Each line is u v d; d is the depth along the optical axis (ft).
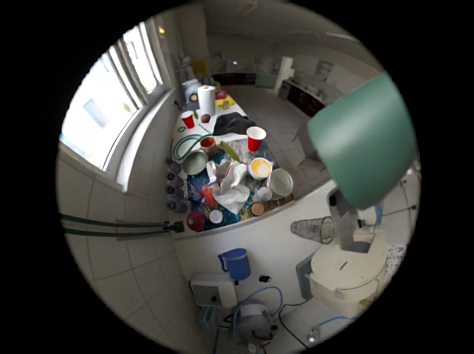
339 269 0.328
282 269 0.880
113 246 0.199
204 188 1.352
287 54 5.219
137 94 0.668
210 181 1.305
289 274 0.831
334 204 1.750
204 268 0.879
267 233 1.120
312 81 5.407
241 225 1.162
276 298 0.644
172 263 0.739
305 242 1.034
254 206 1.022
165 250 0.758
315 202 1.297
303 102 7.172
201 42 1.792
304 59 3.751
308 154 3.995
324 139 0.197
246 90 10.620
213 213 1.199
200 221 0.994
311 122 0.265
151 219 0.767
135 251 0.375
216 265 0.914
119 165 0.566
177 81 2.037
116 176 0.509
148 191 0.855
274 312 0.491
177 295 0.442
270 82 10.944
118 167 0.555
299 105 7.902
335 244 0.661
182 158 1.408
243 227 1.153
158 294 0.275
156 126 1.159
